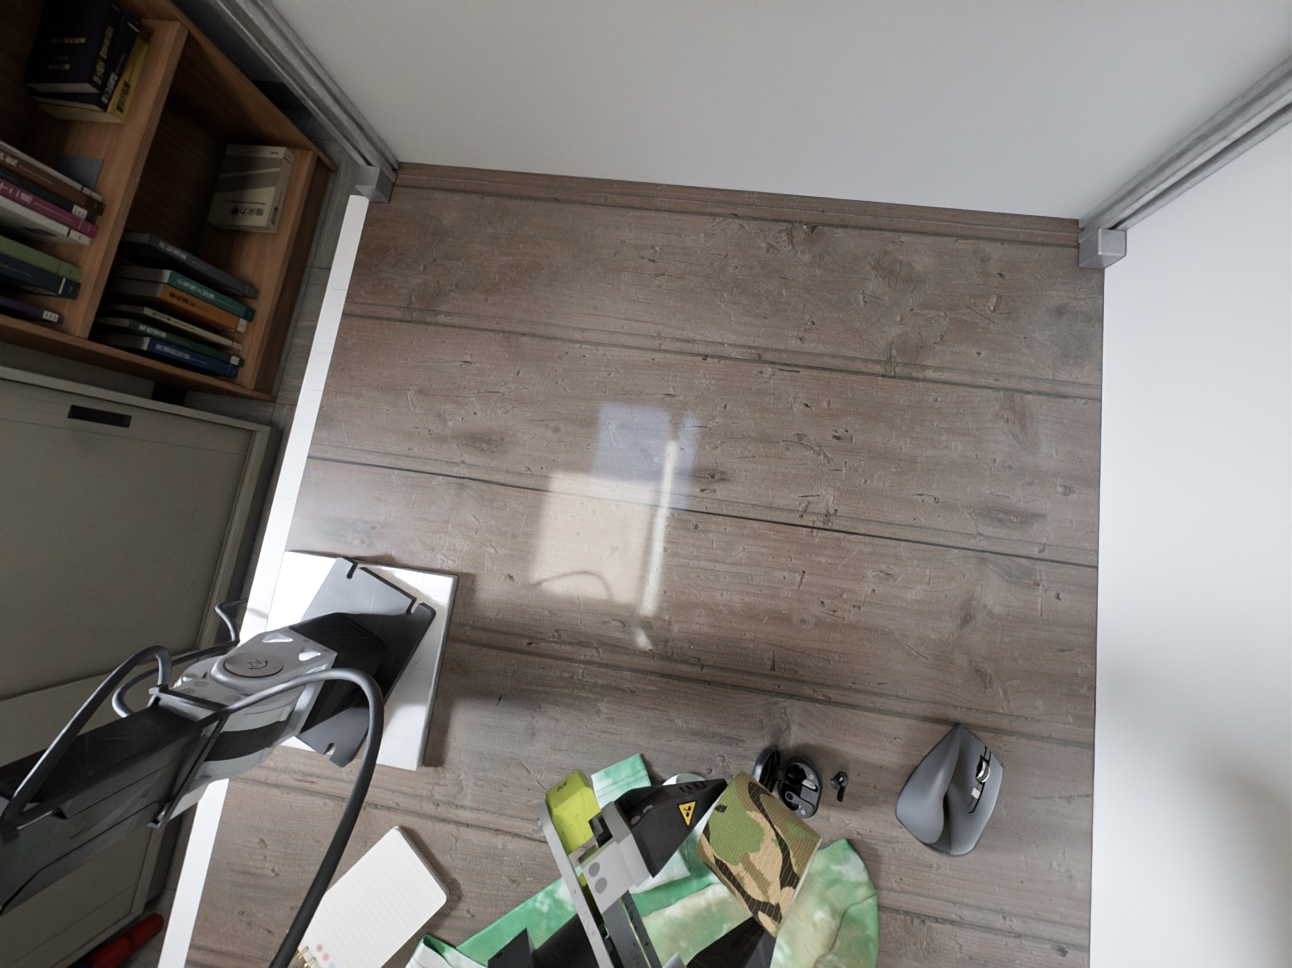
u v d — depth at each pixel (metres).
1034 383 0.481
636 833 0.219
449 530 0.498
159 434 1.019
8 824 0.196
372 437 0.517
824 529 0.474
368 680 0.230
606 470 0.496
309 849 0.463
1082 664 0.443
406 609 0.468
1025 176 0.457
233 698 0.312
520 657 0.475
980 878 0.424
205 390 1.298
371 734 0.203
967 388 0.485
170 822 1.166
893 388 0.490
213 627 1.180
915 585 0.462
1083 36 0.331
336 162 1.429
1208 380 0.376
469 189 0.552
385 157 0.543
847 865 0.421
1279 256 0.338
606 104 0.443
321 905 0.445
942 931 0.420
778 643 0.462
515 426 0.509
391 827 0.461
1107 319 0.481
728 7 0.345
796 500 0.480
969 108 0.396
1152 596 0.398
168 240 1.252
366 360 0.530
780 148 0.465
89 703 0.239
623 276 0.525
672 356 0.509
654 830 0.224
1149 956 0.363
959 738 0.419
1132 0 0.306
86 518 0.917
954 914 0.422
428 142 0.524
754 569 0.473
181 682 0.318
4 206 0.811
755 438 0.491
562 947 0.213
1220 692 0.340
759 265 0.517
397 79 0.447
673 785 0.254
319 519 0.508
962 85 0.378
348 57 0.431
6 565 0.817
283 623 0.483
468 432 0.511
